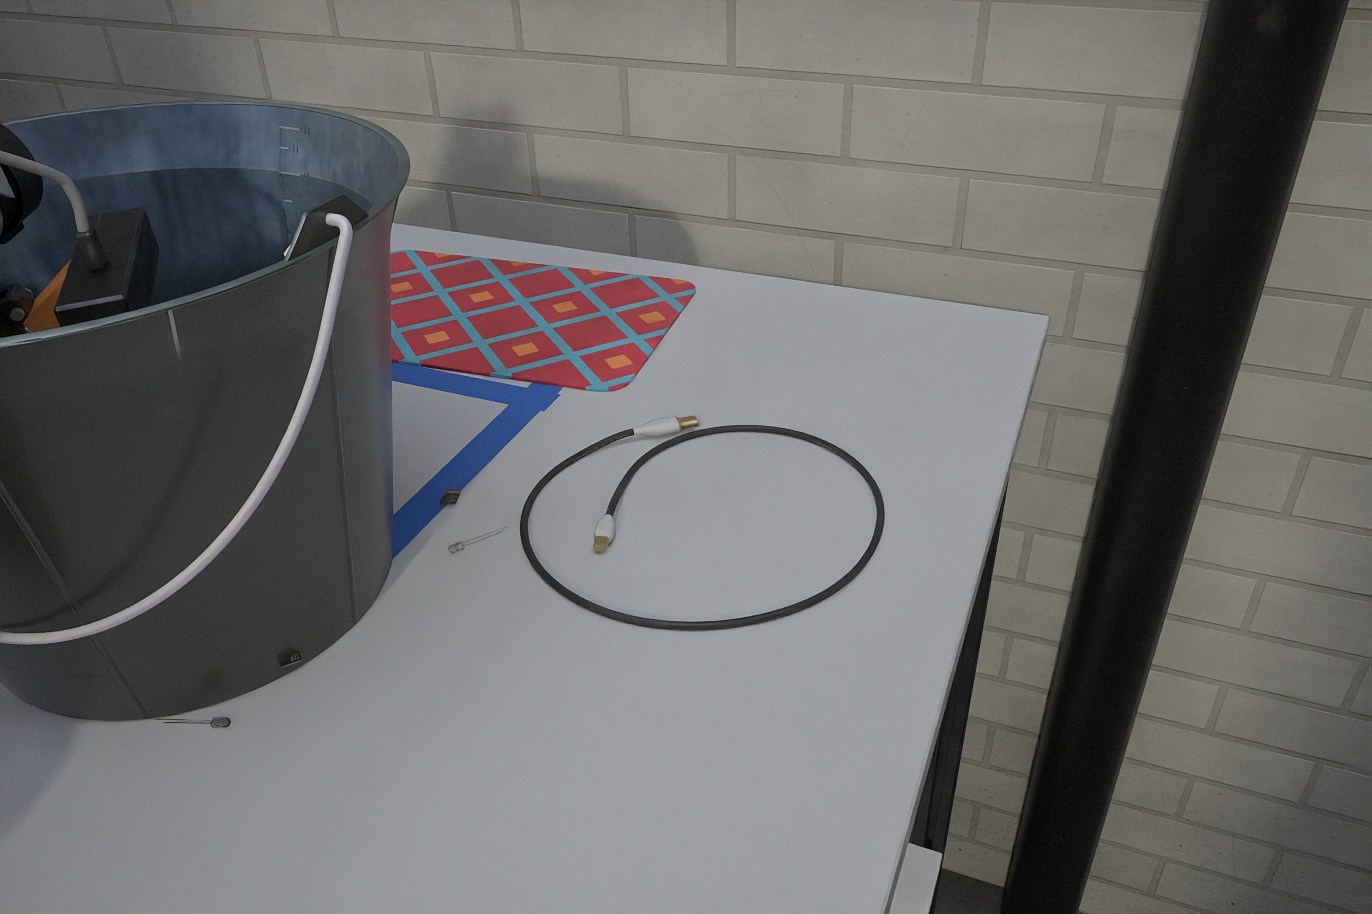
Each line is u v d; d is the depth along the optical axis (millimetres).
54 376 402
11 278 627
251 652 543
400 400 808
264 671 556
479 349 867
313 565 543
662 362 847
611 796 499
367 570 594
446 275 990
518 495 702
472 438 761
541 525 674
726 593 616
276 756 524
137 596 487
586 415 783
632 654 576
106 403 420
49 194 628
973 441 741
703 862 468
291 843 482
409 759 520
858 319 901
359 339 513
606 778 508
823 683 555
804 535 658
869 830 480
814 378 820
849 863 466
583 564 641
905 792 496
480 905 454
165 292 673
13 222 551
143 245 545
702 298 943
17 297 513
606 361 844
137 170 642
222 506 480
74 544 458
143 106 635
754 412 781
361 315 509
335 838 483
